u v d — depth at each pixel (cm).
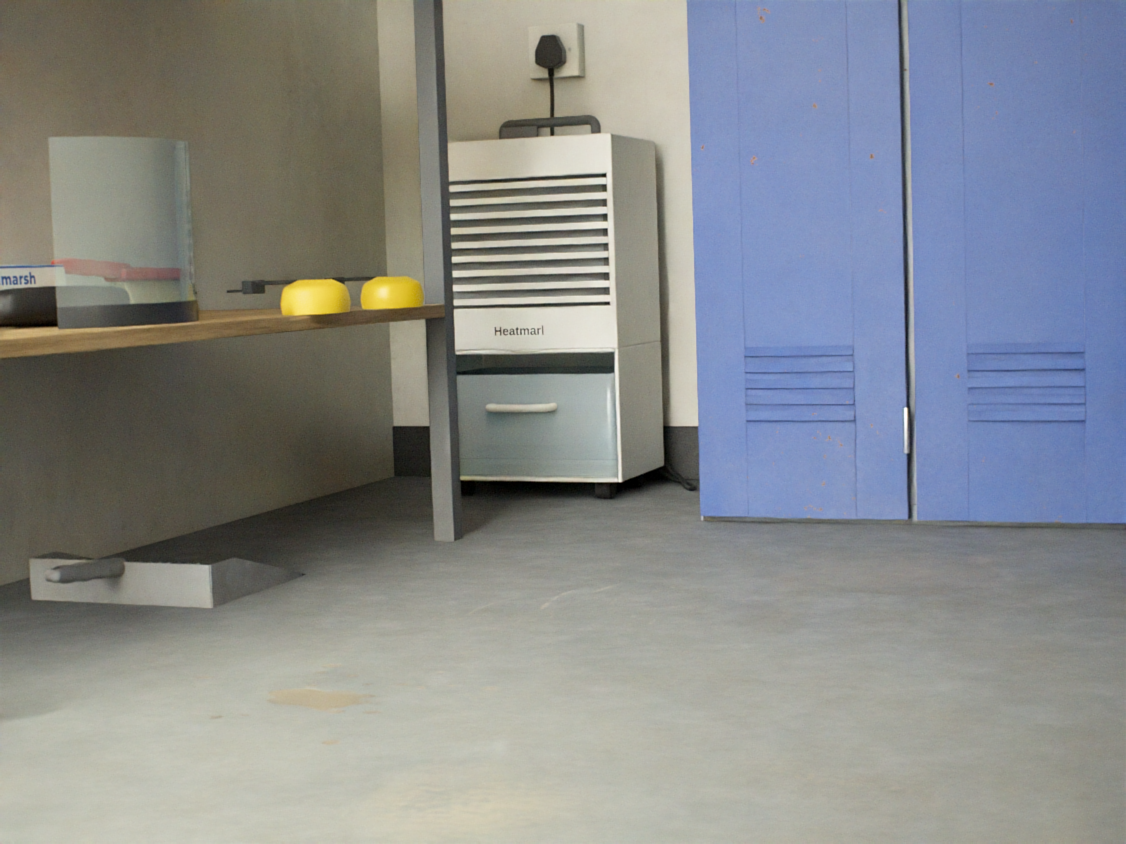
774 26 235.2
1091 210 223.0
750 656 161.7
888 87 230.7
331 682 156.9
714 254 241.2
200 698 152.3
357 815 118.0
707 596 191.5
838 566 207.2
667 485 288.3
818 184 235.2
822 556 214.6
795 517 240.6
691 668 157.7
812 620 176.8
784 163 236.5
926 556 211.9
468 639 173.4
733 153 238.9
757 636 170.2
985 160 227.1
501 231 272.9
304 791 123.8
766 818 114.4
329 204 291.3
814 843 109.1
